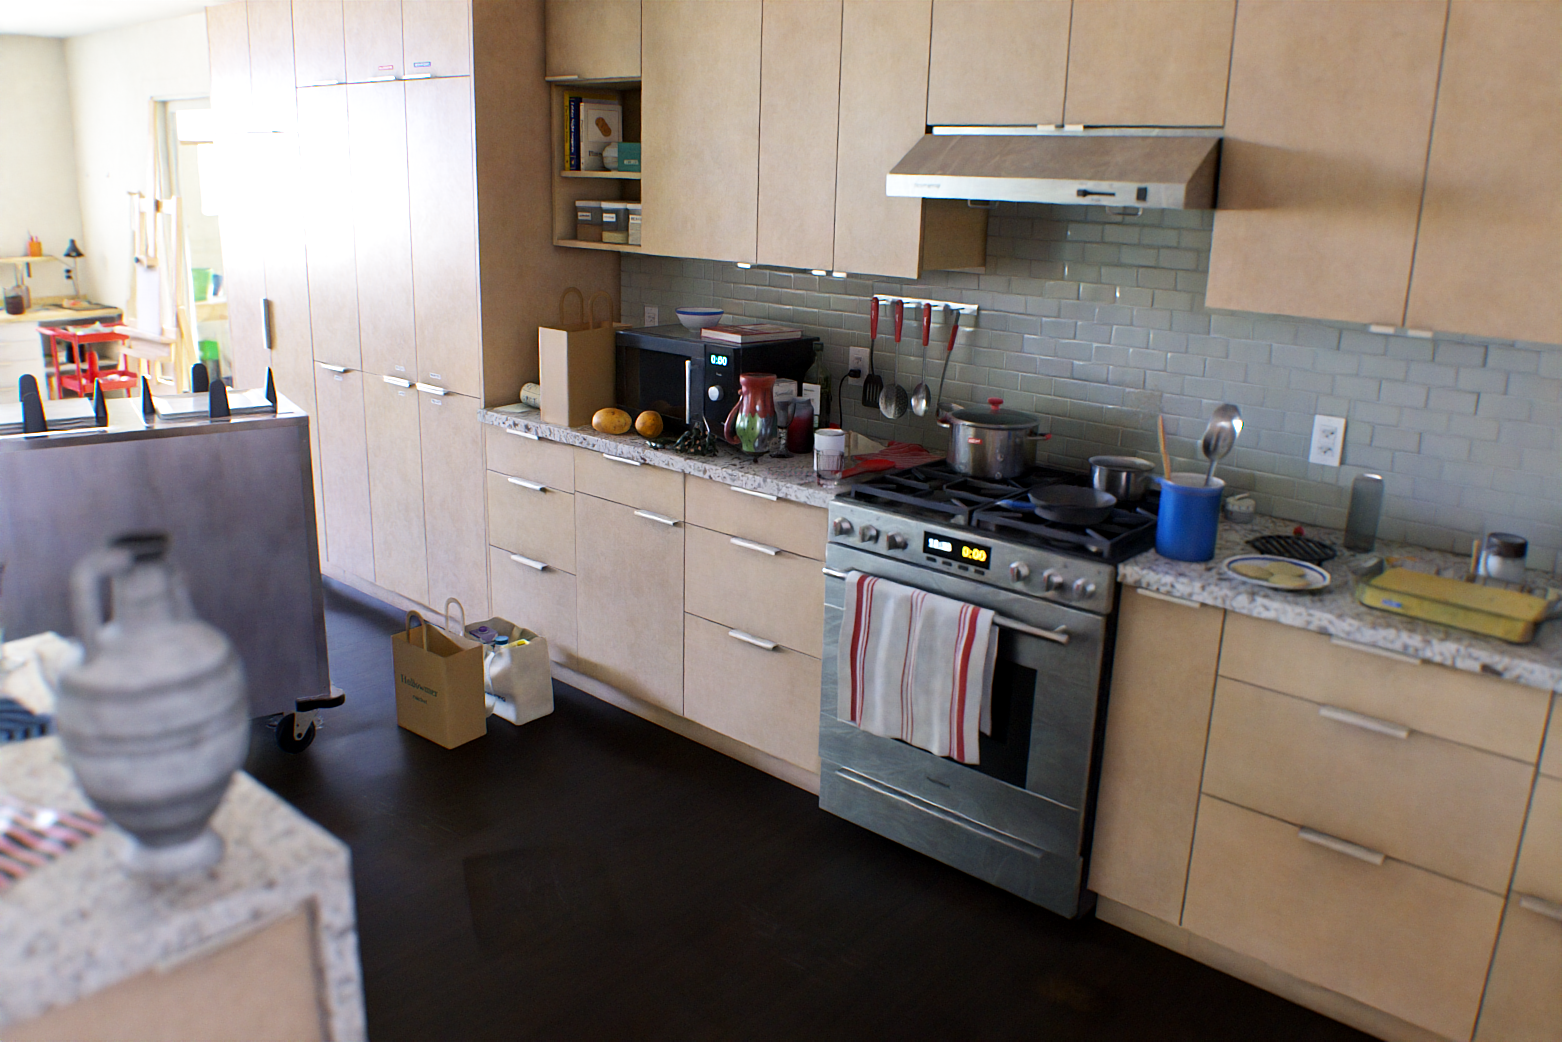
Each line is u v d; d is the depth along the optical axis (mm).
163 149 6663
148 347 6340
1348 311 2439
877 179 3138
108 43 6857
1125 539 2635
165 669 1250
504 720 3804
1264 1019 2510
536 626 4025
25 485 2963
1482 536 2639
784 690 3312
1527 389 2526
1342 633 2264
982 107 2899
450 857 3035
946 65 2942
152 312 6250
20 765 1560
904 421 3622
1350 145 2376
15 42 7091
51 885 1302
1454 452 2645
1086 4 2679
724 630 3425
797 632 3239
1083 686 2619
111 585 3129
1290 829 2431
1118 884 2724
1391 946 2334
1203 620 2475
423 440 4270
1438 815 2232
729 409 3461
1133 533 2661
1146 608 2555
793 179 3319
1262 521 2903
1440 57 2240
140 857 1332
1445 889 2246
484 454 4039
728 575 3373
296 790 3331
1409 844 2277
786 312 3846
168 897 1292
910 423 3610
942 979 2625
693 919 2815
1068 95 2749
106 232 7346
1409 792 2260
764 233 3424
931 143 2960
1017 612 2695
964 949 2731
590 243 3947
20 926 1228
